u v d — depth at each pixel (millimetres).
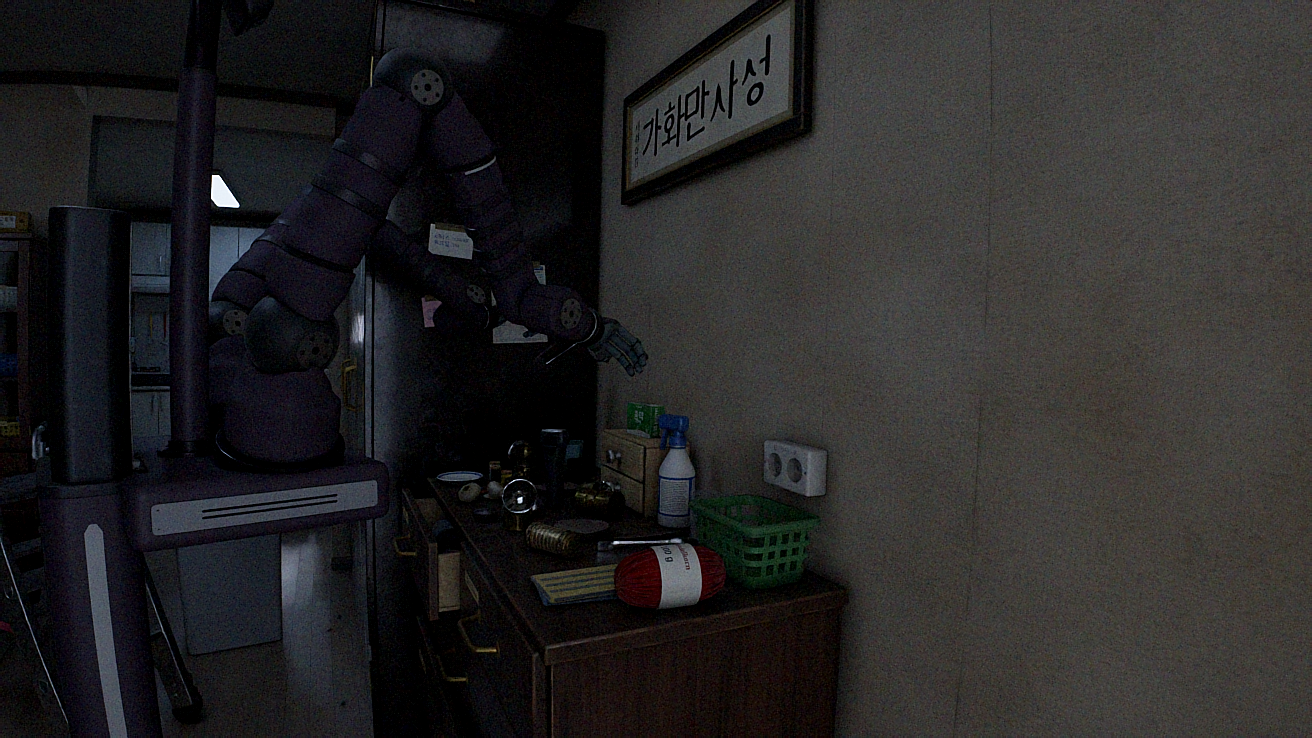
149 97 2688
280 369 799
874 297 949
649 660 844
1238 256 540
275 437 806
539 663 788
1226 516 550
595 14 1939
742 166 1249
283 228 1201
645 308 1630
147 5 2020
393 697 1707
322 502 845
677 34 1479
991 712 768
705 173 1371
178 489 724
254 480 787
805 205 1085
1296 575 494
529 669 796
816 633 971
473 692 1121
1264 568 519
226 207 5696
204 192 885
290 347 787
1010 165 751
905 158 894
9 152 2428
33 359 2316
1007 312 759
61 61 2370
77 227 709
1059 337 702
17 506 2272
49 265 702
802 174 1091
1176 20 574
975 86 789
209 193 896
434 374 1709
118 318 753
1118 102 633
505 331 1786
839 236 1013
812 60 1059
